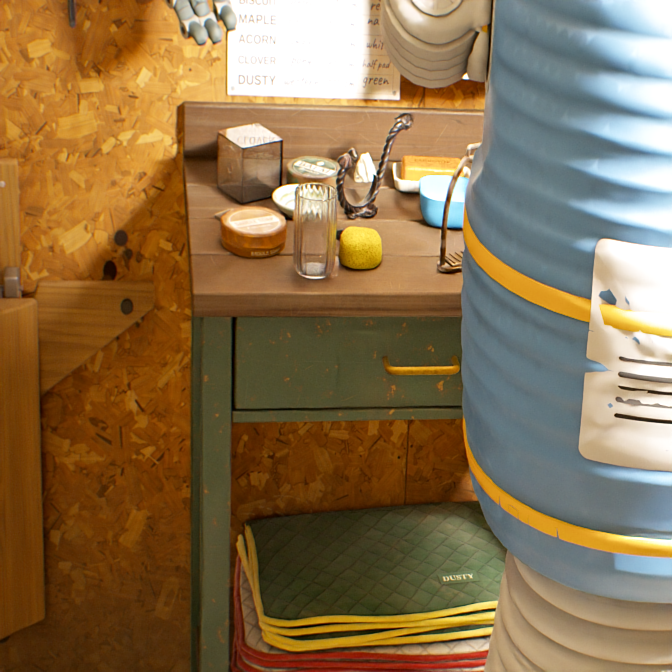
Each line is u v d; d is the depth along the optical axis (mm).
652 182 1830
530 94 1868
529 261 1904
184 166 2920
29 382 2938
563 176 1856
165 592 3227
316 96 2982
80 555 3162
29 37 2840
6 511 2963
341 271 2643
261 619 2879
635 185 1832
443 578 3002
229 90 2942
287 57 2948
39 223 2944
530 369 1940
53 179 2926
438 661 2935
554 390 1927
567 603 2094
